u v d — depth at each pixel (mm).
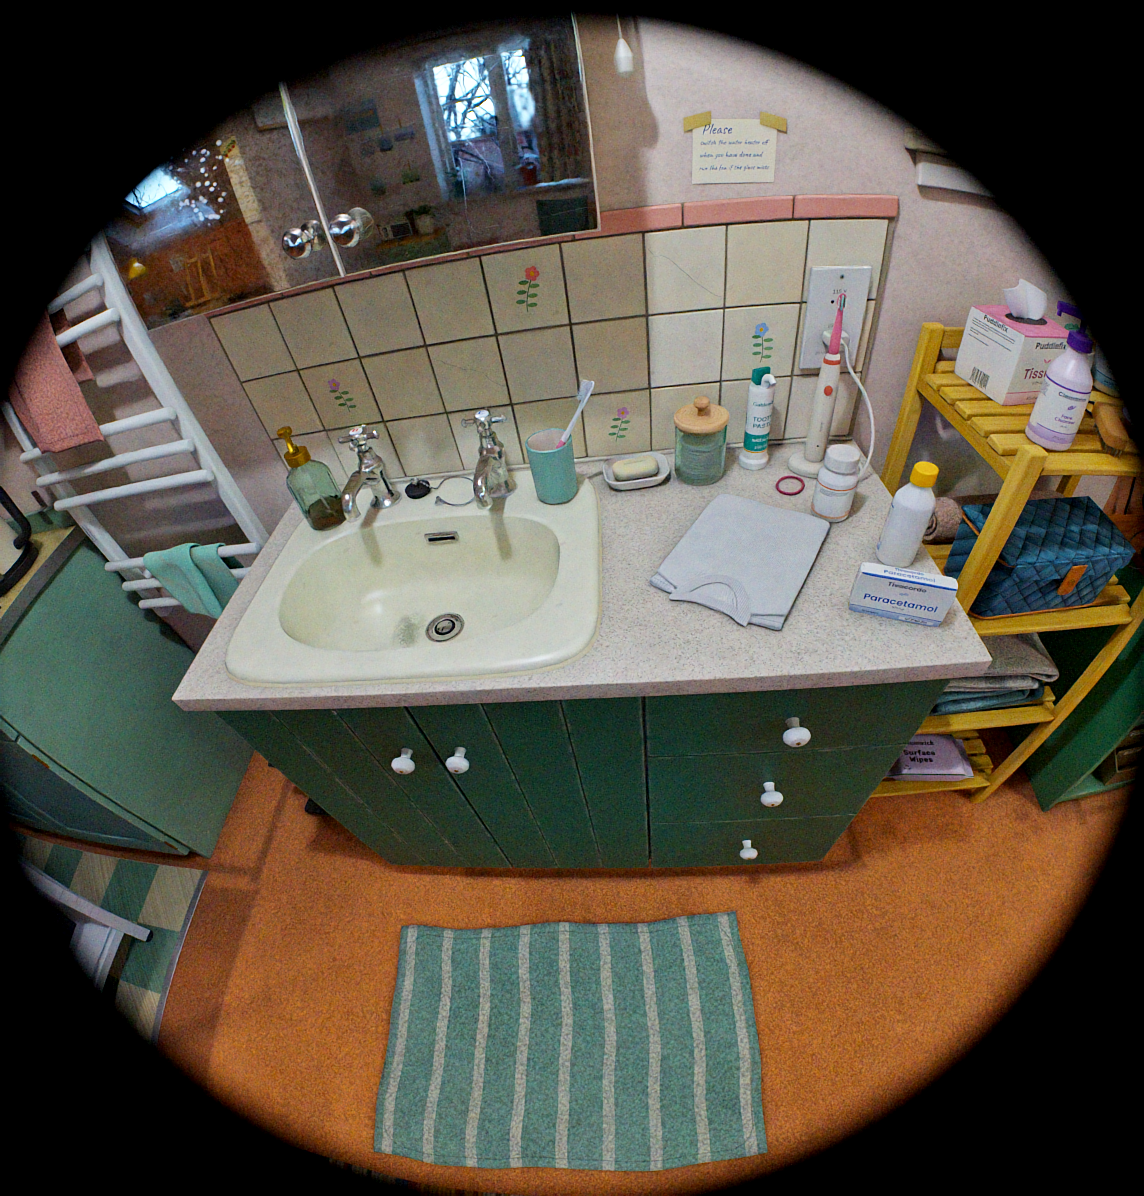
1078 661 1048
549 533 805
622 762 788
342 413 883
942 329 689
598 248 685
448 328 774
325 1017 1103
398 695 638
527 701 675
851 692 632
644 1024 1025
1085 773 1013
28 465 966
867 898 1126
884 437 876
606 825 980
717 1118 879
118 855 1442
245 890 1337
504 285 726
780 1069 929
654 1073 958
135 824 1186
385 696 641
